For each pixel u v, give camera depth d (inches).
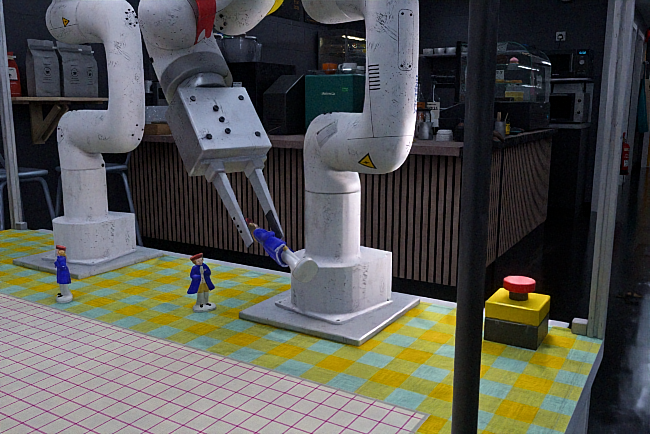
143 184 160.29
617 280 148.75
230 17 27.58
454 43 262.54
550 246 183.93
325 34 233.73
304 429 22.54
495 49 14.62
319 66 237.31
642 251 177.83
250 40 148.13
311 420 23.18
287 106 142.46
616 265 162.48
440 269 119.99
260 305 35.23
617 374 97.25
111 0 41.08
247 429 22.54
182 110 24.40
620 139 29.31
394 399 24.90
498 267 143.84
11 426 22.74
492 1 14.32
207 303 35.55
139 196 161.79
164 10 23.94
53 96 130.99
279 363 28.32
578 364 28.24
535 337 29.66
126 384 26.13
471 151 15.03
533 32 245.17
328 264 32.99
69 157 43.92
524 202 159.30
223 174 24.09
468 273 15.57
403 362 28.44
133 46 41.88
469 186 15.20
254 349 29.93
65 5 42.01
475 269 15.51
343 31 229.54
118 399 24.81
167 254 49.12
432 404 24.49
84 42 43.18
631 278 150.46
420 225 120.92
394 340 31.08
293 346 30.30
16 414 23.61
